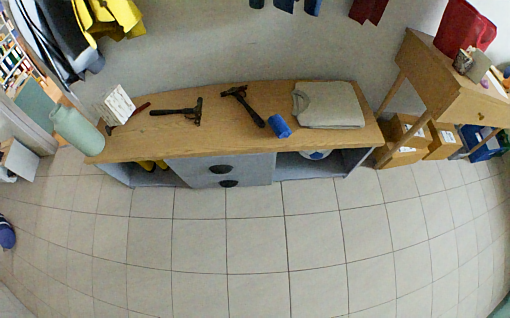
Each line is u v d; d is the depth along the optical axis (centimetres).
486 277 57.1
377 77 83.5
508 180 89.3
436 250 80.7
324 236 94.4
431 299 65.9
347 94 73.3
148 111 82.1
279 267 88.6
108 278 84.3
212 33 64.0
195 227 100.0
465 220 84.9
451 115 48.8
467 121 50.9
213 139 72.6
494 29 21.1
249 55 75.0
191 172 84.6
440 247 80.9
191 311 78.2
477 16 21.6
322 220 98.4
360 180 107.2
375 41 64.5
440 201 95.0
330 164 105.8
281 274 86.9
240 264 90.3
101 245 94.1
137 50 65.3
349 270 84.5
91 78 72.1
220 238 97.0
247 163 78.5
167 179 106.4
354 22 57.9
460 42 35.0
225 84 86.5
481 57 29.4
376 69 78.8
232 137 72.6
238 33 65.0
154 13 52.0
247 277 87.0
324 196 104.5
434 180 102.4
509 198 80.6
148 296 81.1
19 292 60.1
